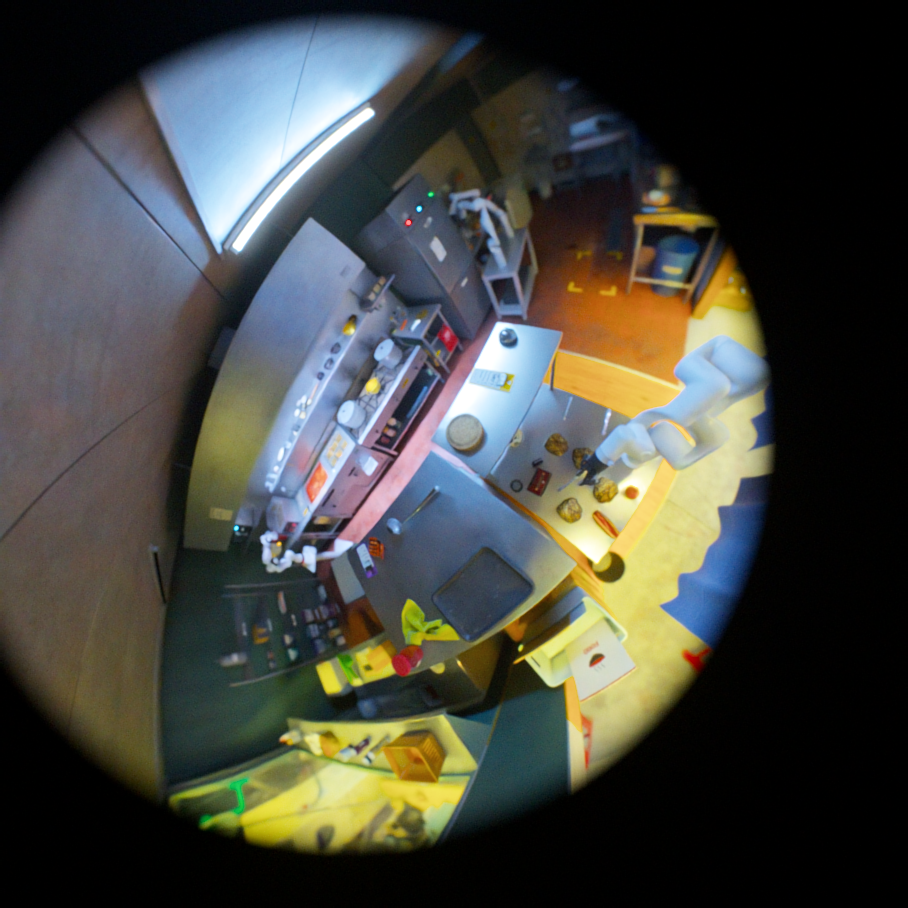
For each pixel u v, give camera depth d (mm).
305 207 1087
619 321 749
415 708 568
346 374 2331
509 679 437
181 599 1461
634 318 623
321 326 1157
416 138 889
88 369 191
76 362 155
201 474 1231
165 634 1005
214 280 618
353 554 958
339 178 1073
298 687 1210
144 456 613
